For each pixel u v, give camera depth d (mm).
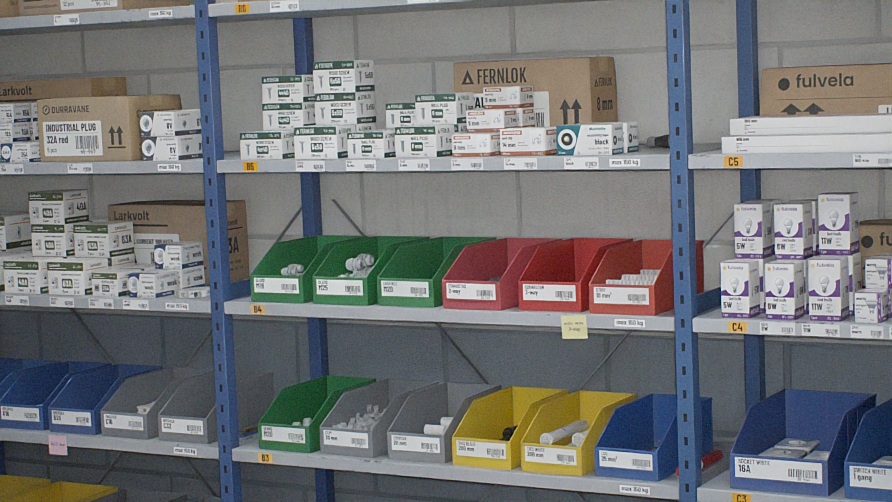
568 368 4406
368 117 4273
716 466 3994
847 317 3654
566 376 4411
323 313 4196
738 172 4136
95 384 4834
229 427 4364
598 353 4361
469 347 4535
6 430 4726
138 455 5101
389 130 4149
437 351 4581
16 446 5325
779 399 4016
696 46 4155
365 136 4109
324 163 4148
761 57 4081
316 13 4319
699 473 3799
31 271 4651
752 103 4059
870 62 3959
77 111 4517
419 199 4559
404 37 4529
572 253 4212
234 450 4366
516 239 4277
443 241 4386
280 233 4779
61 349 5198
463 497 4590
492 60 4415
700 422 4038
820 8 4002
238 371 4733
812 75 3803
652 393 4166
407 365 4630
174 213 4707
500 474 4011
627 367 4327
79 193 4772
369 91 4276
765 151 3649
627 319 3818
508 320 3958
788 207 3715
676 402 4136
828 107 3792
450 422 4138
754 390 4131
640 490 3846
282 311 4252
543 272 4074
